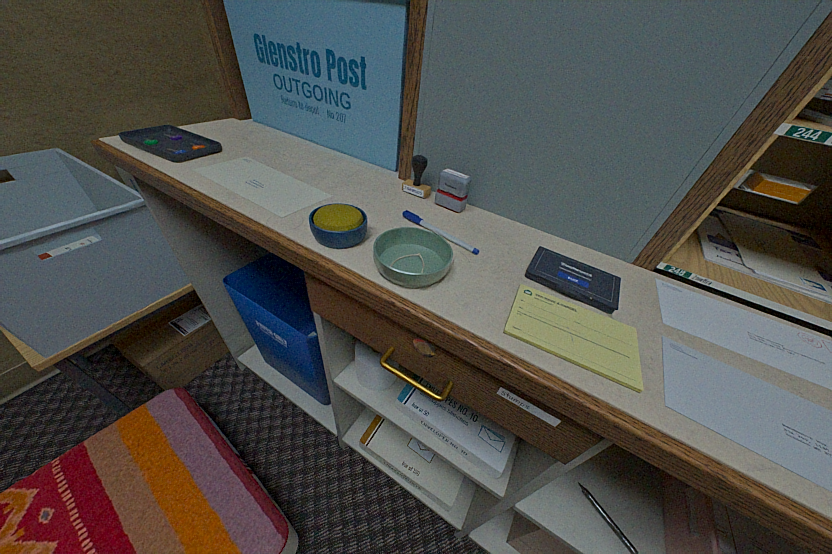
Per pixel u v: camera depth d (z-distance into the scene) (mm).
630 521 545
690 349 331
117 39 867
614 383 285
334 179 555
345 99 581
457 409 619
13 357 962
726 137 331
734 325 371
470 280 377
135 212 693
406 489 855
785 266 448
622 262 454
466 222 491
